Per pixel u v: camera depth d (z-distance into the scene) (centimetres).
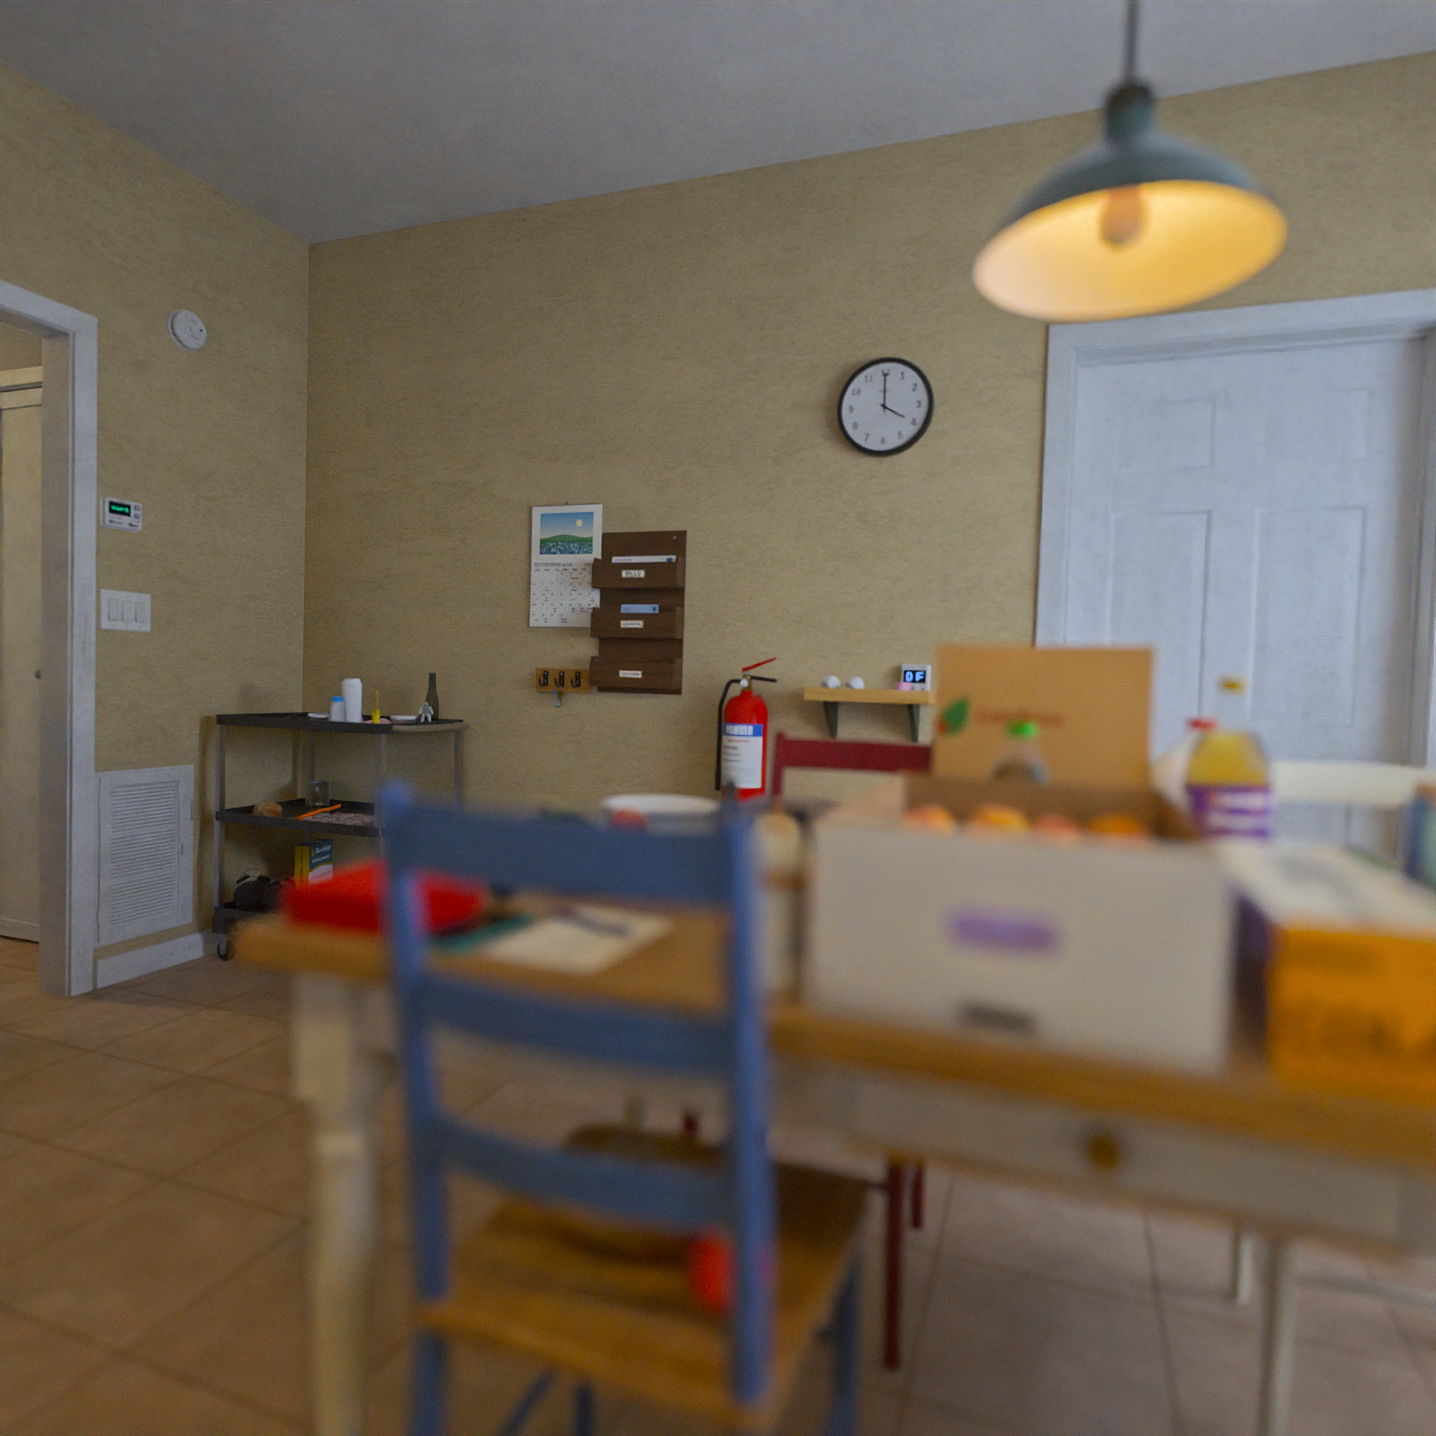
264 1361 139.8
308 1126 212.1
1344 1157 66.3
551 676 331.6
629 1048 73.8
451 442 346.5
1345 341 254.8
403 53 252.7
